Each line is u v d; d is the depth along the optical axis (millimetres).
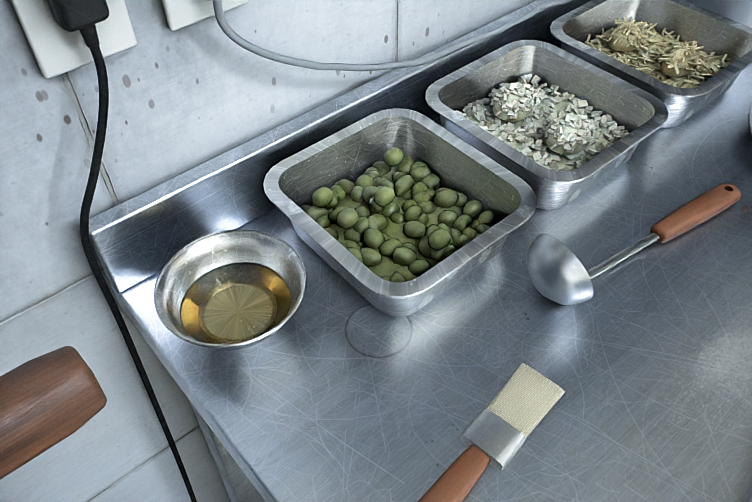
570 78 763
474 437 503
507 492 487
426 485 491
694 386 544
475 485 490
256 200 665
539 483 491
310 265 638
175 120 584
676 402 535
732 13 836
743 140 758
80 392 251
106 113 504
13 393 242
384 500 484
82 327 648
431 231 625
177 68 557
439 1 722
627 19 890
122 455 805
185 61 558
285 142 646
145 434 811
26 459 247
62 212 562
